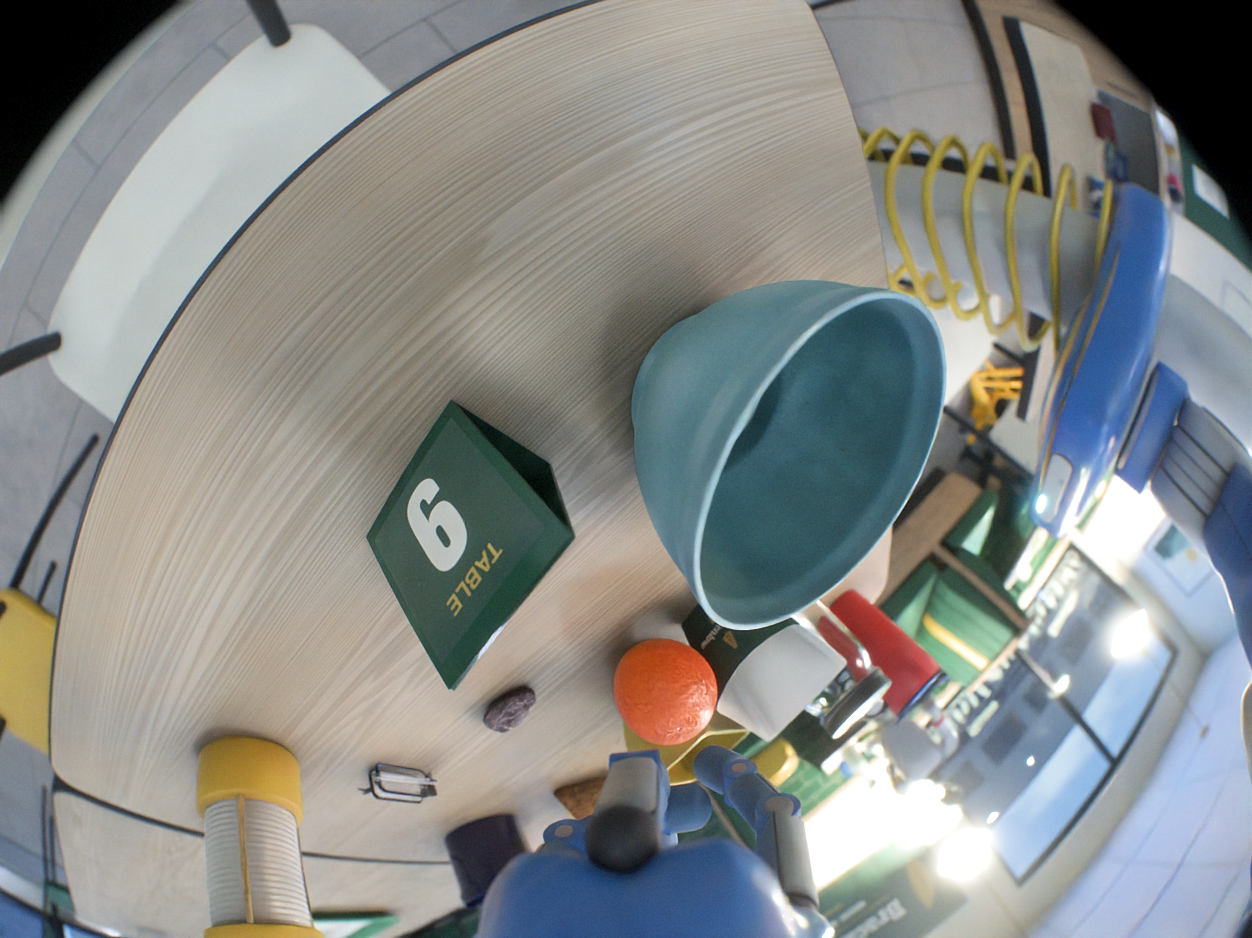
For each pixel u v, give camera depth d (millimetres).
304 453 155
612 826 92
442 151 106
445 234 130
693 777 415
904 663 450
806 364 217
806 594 227
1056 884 1496
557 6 357
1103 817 1483
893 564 2132
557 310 171
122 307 181
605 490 249
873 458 220
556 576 274
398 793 300
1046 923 1318
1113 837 1315
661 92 116
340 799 315
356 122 83
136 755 176
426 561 171
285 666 212
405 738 304
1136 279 126
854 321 168
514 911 74
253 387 127
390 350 149
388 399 161
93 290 145
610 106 115
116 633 136
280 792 217
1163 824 859
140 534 125
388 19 266
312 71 145
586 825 154
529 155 121
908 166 338
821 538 240
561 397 200
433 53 364
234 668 193
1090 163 201
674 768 409
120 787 177
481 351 168
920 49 491
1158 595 1705
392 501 187
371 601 218
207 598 163
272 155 189
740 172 155
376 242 119
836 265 213
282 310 116
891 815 2429
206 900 325
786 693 341
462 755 355
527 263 152
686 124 130
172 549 139
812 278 213
